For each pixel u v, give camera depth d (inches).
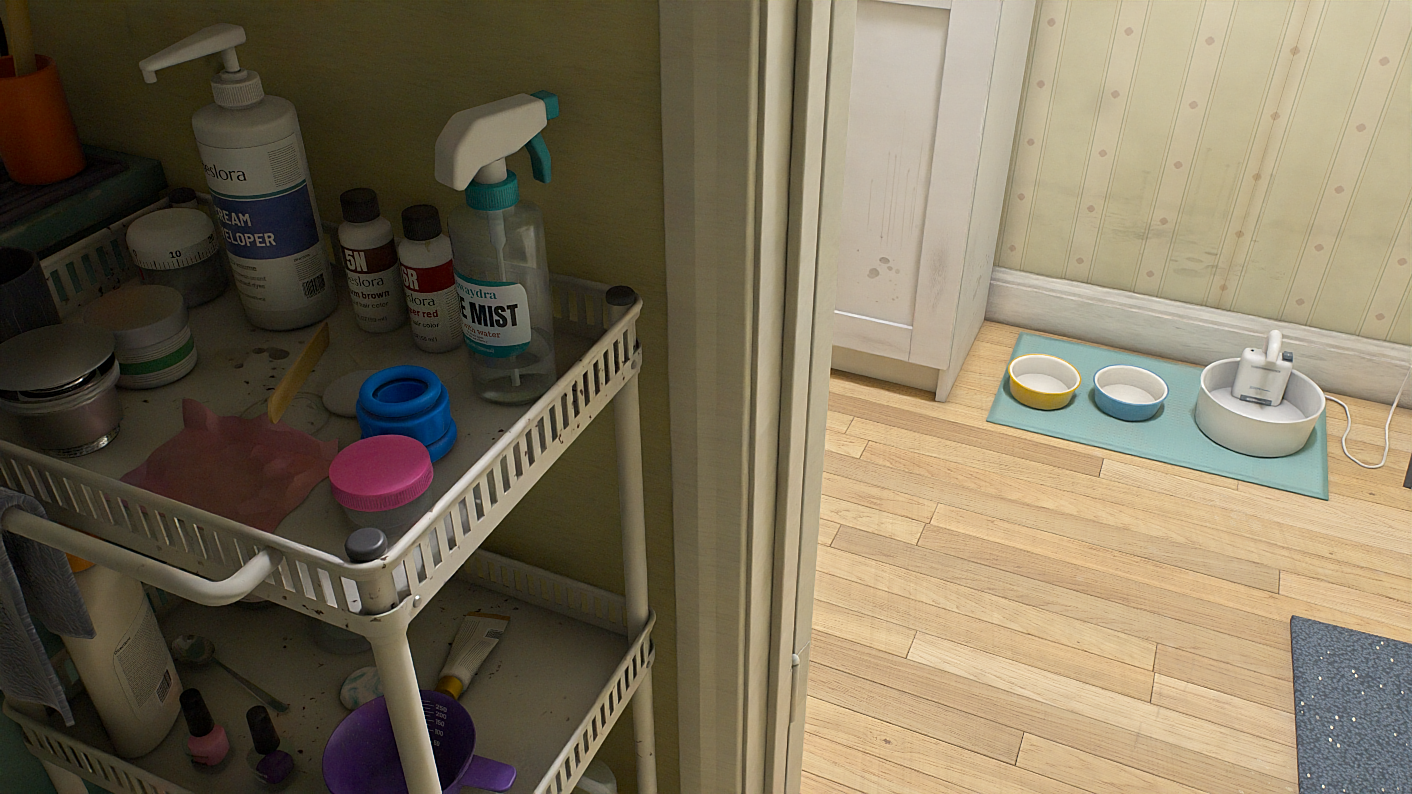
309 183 31.58
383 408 26.56
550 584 39.63
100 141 38.45
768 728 43.63
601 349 28.88
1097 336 87.41
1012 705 58.80
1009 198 84.97
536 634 39.47
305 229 31.64
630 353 30.77
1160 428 78.52
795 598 43.95
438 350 31.78
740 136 27.65
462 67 30.56
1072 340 88.19
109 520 25.21
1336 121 73.07
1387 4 68.53
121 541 25.50
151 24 34.52
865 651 61.86
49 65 33.49
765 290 30.86
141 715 34.51
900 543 69.03
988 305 89.87
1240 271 80.75
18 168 34.14
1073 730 57.49
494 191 26.73
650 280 31.80
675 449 34.00
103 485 24.29
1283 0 70.67
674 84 27.40
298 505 26.47
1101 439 77.36
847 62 32.48
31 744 35.17
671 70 27.23
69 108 34.58
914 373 82.19
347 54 31.97
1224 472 74.39
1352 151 73.62
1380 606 64.64
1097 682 60.06
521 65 29.74
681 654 39.20
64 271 33.23
